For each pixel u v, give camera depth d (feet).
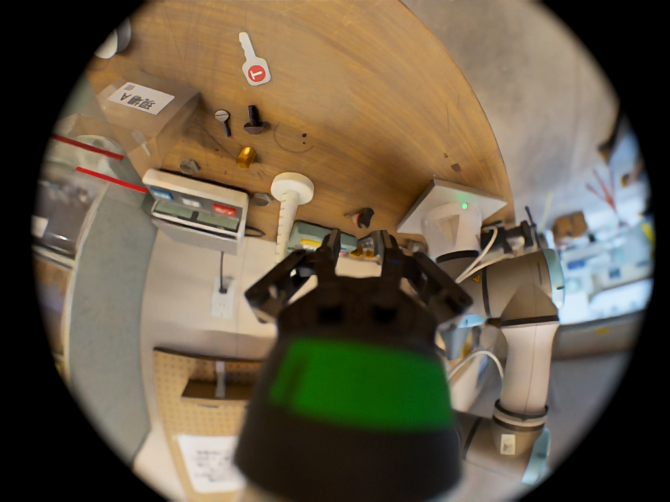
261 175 0.746
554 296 0.323
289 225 0.746
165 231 0.803
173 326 0.951
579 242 7.533
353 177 0.775
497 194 0.741
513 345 0.411
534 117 1.617
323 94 0.388
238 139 0.519
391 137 0.538
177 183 0.591
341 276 0.341
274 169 0.713
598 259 4.695
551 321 0.299
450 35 1.017
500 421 0.258
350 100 0.408
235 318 1.345
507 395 0.313
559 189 3.112
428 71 0.281
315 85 0.357
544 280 0.370
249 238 1.641
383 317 0.234
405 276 0.405
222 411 0.859
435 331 0.214
